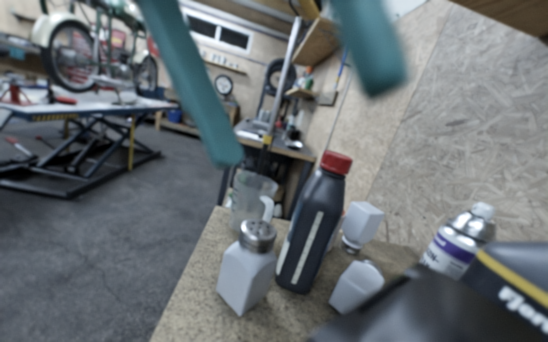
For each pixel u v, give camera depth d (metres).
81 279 1.126
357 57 0.057
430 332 0.096
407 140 0.604
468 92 0.455
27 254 1.172
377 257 0.423
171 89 4.043
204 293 0.246
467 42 0.488
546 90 0.328
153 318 1.047
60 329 0.906
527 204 0.318
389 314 0.101
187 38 0.115
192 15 4.236
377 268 0.321
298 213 0.253
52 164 2.011
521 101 0.357
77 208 1.611
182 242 1.583
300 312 0.258
